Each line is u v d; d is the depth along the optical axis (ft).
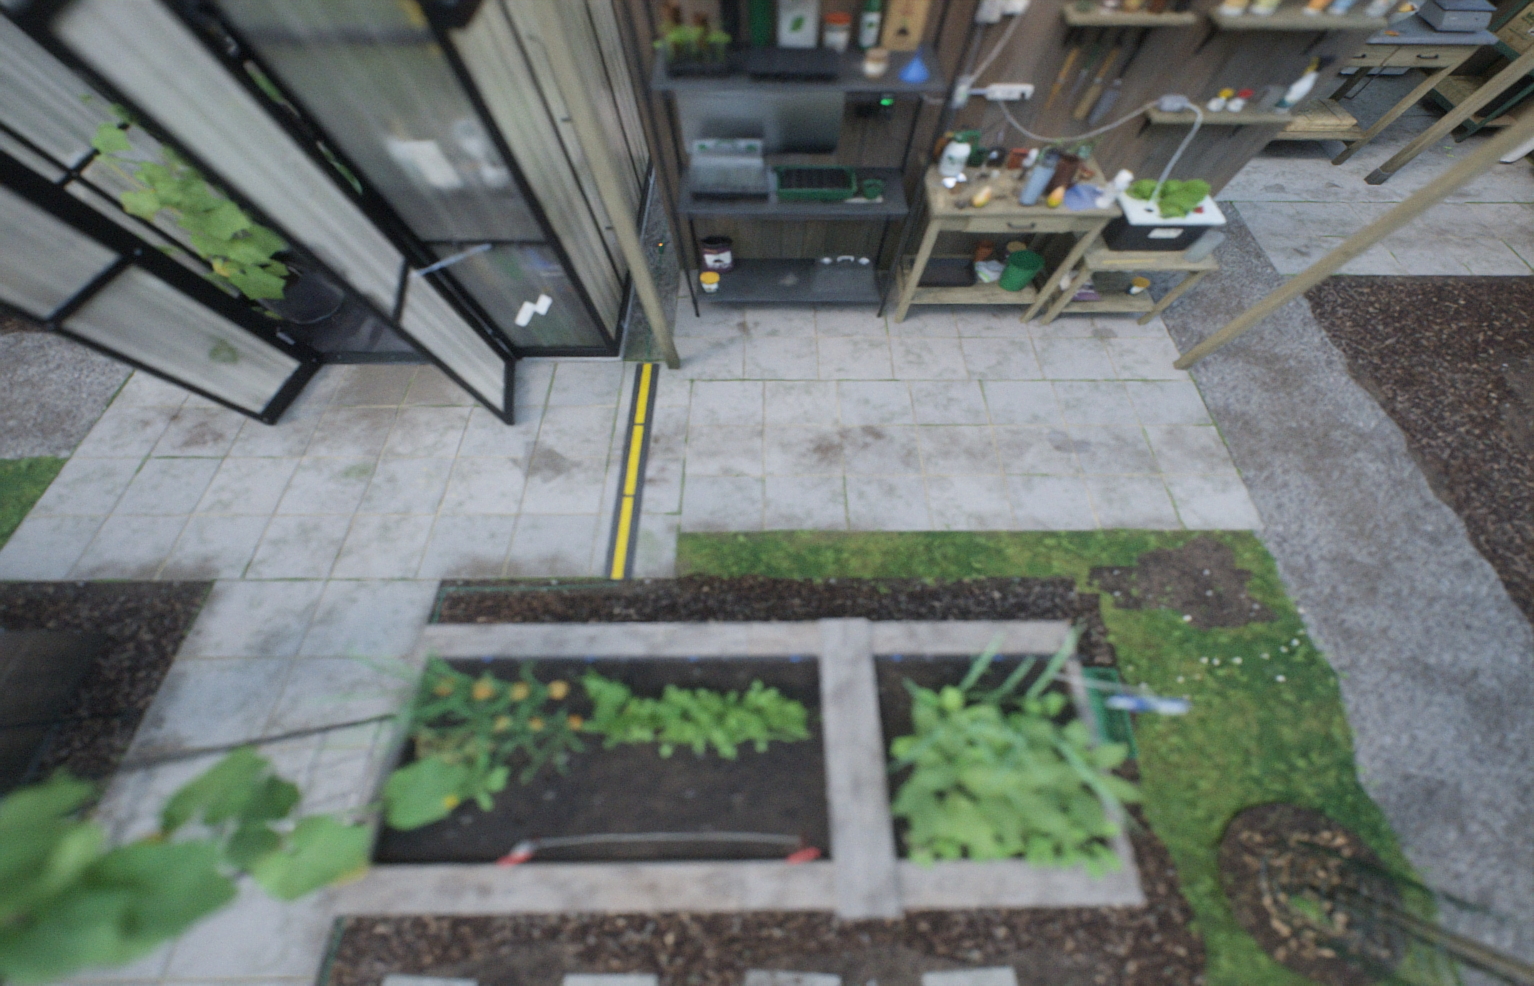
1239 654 7.150
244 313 7.988
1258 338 9.968
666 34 6.195
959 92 7.109
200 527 7.889
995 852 4.567
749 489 8.294
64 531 7.834
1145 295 9.866
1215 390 9.351
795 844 4.860
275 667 6.940
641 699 5.439
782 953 5.594
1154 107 7.255
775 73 5.892
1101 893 4.615
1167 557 7.816
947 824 4.493
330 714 6.674
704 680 5.544
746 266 10.049
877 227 9.550
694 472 8.429
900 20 6.093
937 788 4.520
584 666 5.586
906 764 5.175
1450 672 7.061
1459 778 6.457
